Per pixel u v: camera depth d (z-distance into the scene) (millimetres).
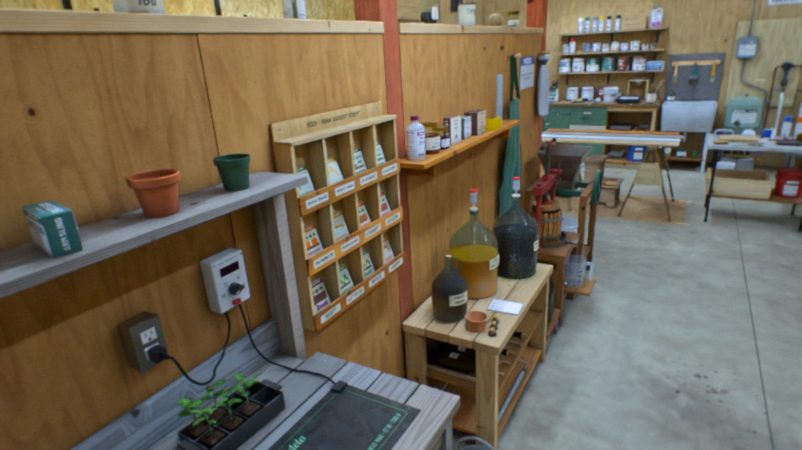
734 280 3650
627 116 7263
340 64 1591
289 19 1364
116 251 856
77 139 937
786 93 6255
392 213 1844
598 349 2926
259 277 1398
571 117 7030
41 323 924
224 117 1224
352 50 1636
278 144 1359
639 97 6844
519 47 3113
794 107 6275
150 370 1135
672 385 2590
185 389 1196
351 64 1641
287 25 1359
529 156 3621
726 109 6637
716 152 4584
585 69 7339
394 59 1865
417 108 2069
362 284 1726
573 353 2901
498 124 2573
